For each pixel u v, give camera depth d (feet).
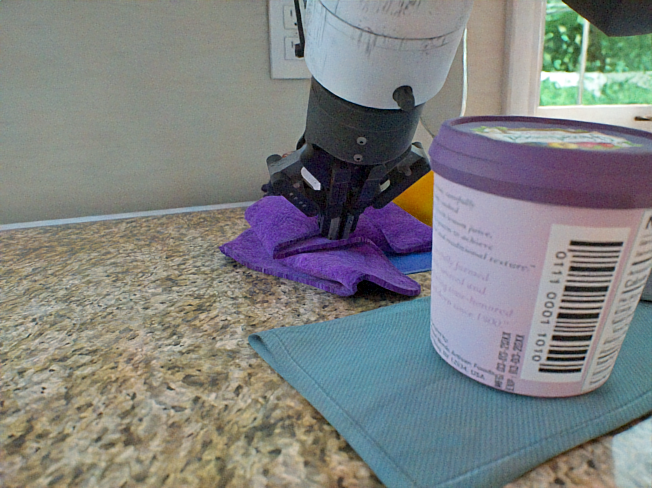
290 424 0.766
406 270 1.444
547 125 0.927
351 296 1.268
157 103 2.179
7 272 1.502
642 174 0.653
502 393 0.820
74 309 1.216
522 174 0.671
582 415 0.757
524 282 0.730
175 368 0.935
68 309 1.217
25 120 2.002
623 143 0.779
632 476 0.642
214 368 0.933
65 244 1.800
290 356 0.932
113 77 2.090
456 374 0.881
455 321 0.834
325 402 0.805
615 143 0.776
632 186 0.647
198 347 1.015
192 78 2.211
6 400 0.838
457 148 0.749
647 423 0.747
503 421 0.748
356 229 1.592
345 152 1.122
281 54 2.323
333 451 0.704
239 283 1.374
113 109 2.117
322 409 0.787
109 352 1.000
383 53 0.889
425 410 0.780
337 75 0.958
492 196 0.713
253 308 1.204
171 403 0.825
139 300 1.266
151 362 0.958
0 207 2.035
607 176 0.644
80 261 1.597
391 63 0.904
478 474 0.642
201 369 0.930
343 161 1.243
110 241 1.828
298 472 0.665
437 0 0.832
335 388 0.843
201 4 2.158
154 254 1.658
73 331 1.096
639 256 0.716
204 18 2.175
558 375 0.780
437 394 0.822
